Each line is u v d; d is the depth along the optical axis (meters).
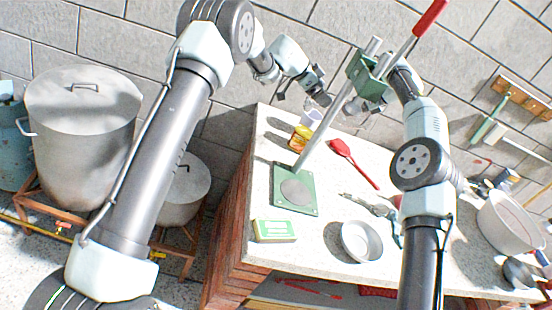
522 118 1.264
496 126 1.289
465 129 1.318
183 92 0.404
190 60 0.419
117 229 0.321
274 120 1.209
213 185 1.592
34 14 1.042
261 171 0.960
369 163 1.238
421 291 0.377
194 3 0.456
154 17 1.061
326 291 1.225
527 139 1.341
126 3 1.030
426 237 0.422
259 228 0.759
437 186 0.454
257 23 0.582
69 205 1.063
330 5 1.018
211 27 0.435
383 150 1.370
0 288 0.994
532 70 1.111
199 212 1.351
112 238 0.311
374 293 1.271
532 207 1.684
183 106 0.399
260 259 0.733
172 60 0.406
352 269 0.792
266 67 0.763
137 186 0.345
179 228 1.570
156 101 0.391
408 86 0.648
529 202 1.590
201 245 1.544
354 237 0.882
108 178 1.065
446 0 0.543
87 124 0.886
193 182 1.187
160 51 1.143
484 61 1.105
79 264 0.291
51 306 0.273
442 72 1.149
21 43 1.117
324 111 1.289
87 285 0.283
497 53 1.079
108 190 1.110
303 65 0.847
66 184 0.987
